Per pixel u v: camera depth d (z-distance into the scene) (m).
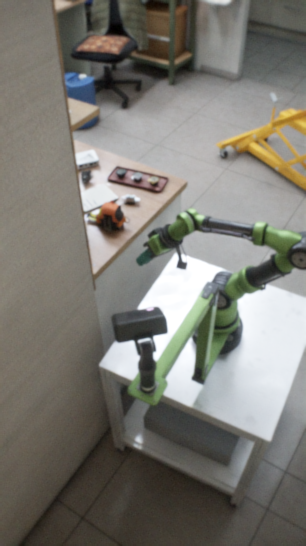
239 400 1.354
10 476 1.390
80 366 1.511
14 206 0.943
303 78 4.413
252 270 1.244
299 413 2.048
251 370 1.423
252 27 5.251
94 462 1.900
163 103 4.023
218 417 1.318
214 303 1.058
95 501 1.789
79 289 1.308
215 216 2.974
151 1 4.160
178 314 1.574
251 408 1.336
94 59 3.657
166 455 1.772
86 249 1.255
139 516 1.751
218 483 1.706
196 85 4.272
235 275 1.296
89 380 1.617
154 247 1.278
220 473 1.722
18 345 1.155
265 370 1.423
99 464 1.894
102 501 1.790
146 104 4.011
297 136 3.654
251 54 4.805
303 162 3.128
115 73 4.463
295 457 1.909
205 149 3.512
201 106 3.985
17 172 0.911
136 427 1.852
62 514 1.752
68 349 1.393
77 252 1.222
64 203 1.087
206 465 1.744
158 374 0.891
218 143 3.386
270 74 4.460
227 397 1.361
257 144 3.471
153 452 1.792
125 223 1.611
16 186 0.924
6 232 0.954
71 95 3.496
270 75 4.443
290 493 1.805
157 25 4.035
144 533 1.707
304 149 3.524
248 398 1.358
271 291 1.642
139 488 1.826
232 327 1.414
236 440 1.710
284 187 3.188
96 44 3.675
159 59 4.244
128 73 4.460
